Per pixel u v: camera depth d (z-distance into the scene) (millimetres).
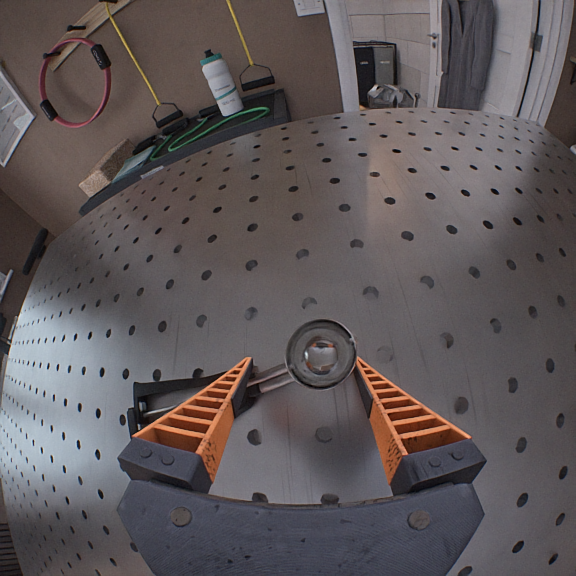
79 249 365
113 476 137
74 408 184
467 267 160
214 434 75
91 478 136
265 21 379
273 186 265
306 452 129
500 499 69
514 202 174
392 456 64
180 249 264
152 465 52
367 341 156
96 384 193
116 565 77
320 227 216
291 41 447
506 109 602
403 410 82
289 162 285
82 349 224
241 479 127
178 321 204
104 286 268
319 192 241
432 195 208
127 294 244
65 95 396
